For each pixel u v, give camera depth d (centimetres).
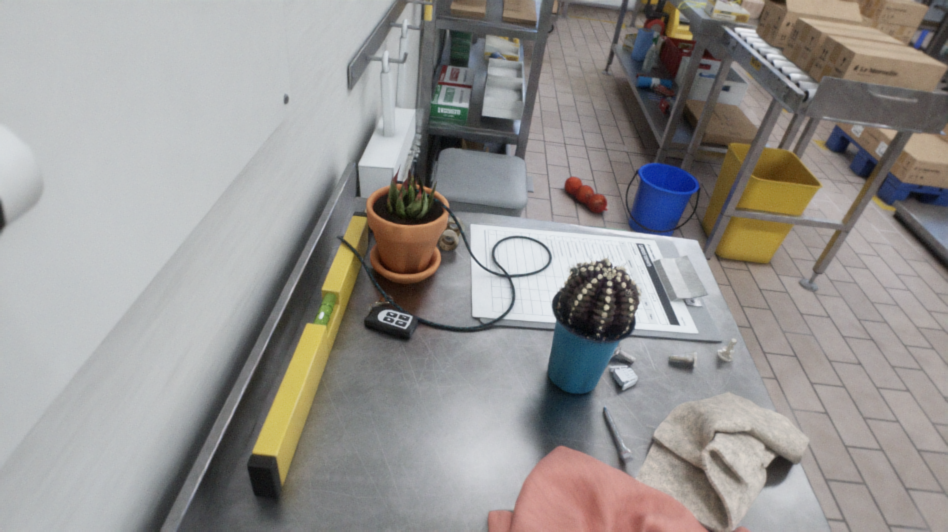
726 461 51.0
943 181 300.4
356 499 49.2
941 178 299.4
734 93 328.9
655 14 533.9
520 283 75.5
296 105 64.6
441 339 66.1
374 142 101.6
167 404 42.9
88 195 28.9
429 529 47.8
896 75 171.5
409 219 69.2
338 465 51.6
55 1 24.9
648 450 56.8
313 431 54.2
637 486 50.7
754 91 449.0
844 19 210.9
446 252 80.0
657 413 60.8
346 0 80.8
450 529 48.0
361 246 73.6
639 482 51.2
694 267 84.0
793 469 56.9
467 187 167.8
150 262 35.6
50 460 30.4
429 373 61.7
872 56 168.6
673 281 78.5
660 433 56.5
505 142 194.9
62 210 27.1
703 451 51.7
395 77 135.8
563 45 490.5
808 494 54.7
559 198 275.2
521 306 71.8
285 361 60.7
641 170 250.5
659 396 62.8
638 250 85.2
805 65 194.6
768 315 220.4
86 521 34.3
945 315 233.9
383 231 67.1
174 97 35.9
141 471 40.2
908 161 299.4
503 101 192.4
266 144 56.8
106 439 35.4
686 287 77.4
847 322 222.5
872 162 332.7
